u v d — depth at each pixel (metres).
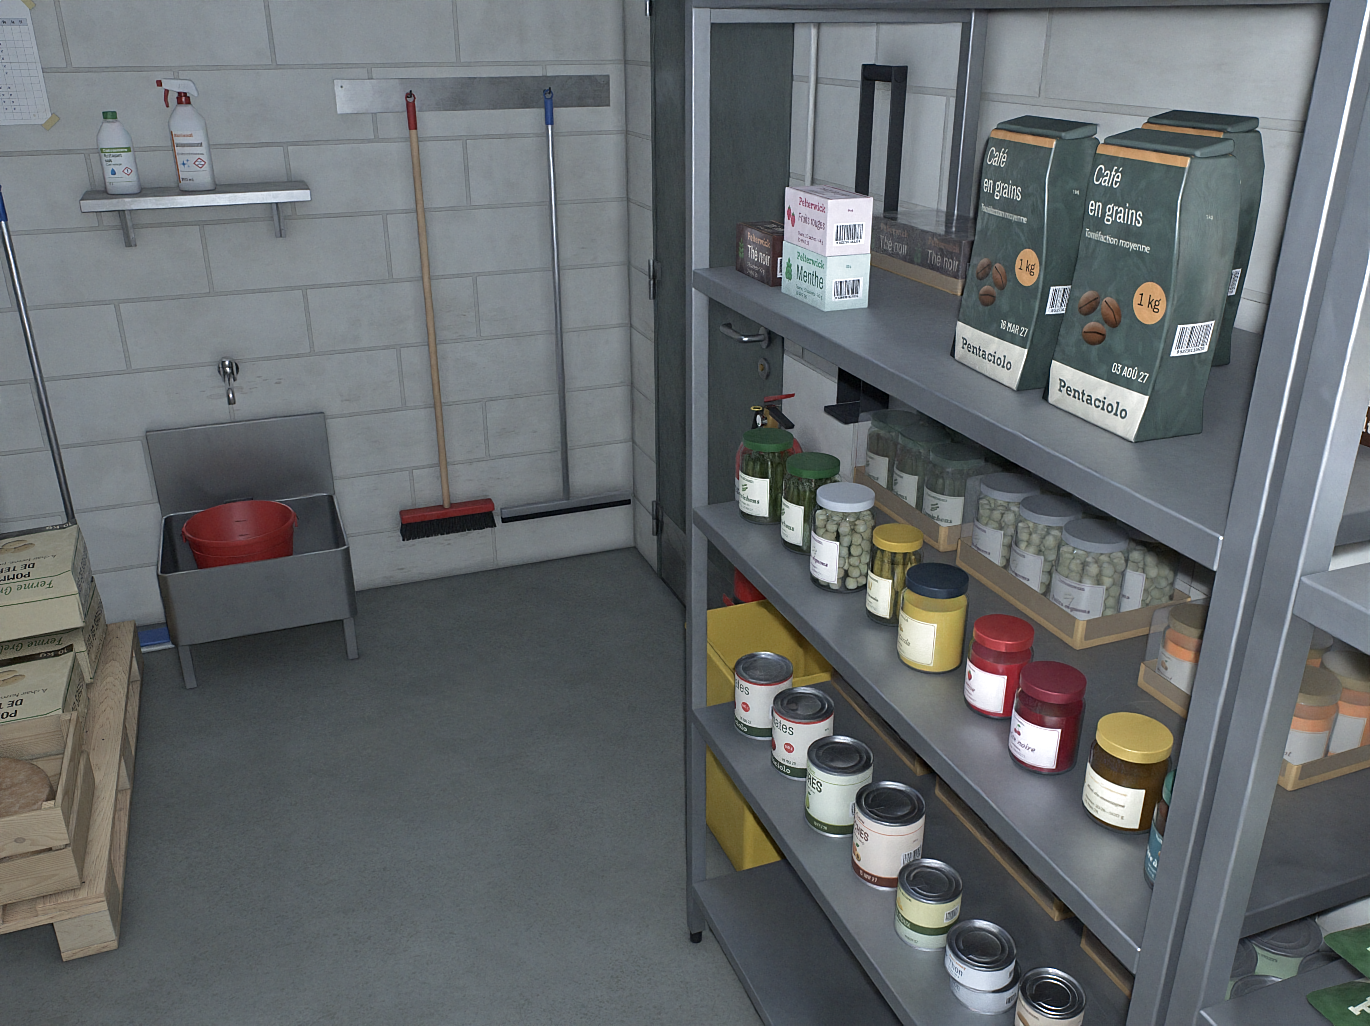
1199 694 0.902
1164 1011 1.011
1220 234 0.986
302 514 3.578
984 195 1.217
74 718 2.463
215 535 3.373
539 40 3.342
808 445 2.651
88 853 2.365
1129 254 1.023
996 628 1.335
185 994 2.207
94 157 3.049
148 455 3.377
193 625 3.140
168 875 2.515
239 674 3.288
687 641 2.067
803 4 1.337
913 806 1.656
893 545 1.508
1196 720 0.909
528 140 3.435
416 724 3.052
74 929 2.266
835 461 1.742
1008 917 1.610
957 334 1.288
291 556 3.169
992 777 1.246
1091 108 1.640
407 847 2.598
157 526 3.459
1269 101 1.359
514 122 3.401
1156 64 1.513
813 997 1.992
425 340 3.544
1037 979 1.368
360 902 2.436
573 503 3.883
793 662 2.712
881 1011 1.963
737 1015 2.158
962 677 1.436
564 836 2.632
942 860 1.720
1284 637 0.817
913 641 1.432
